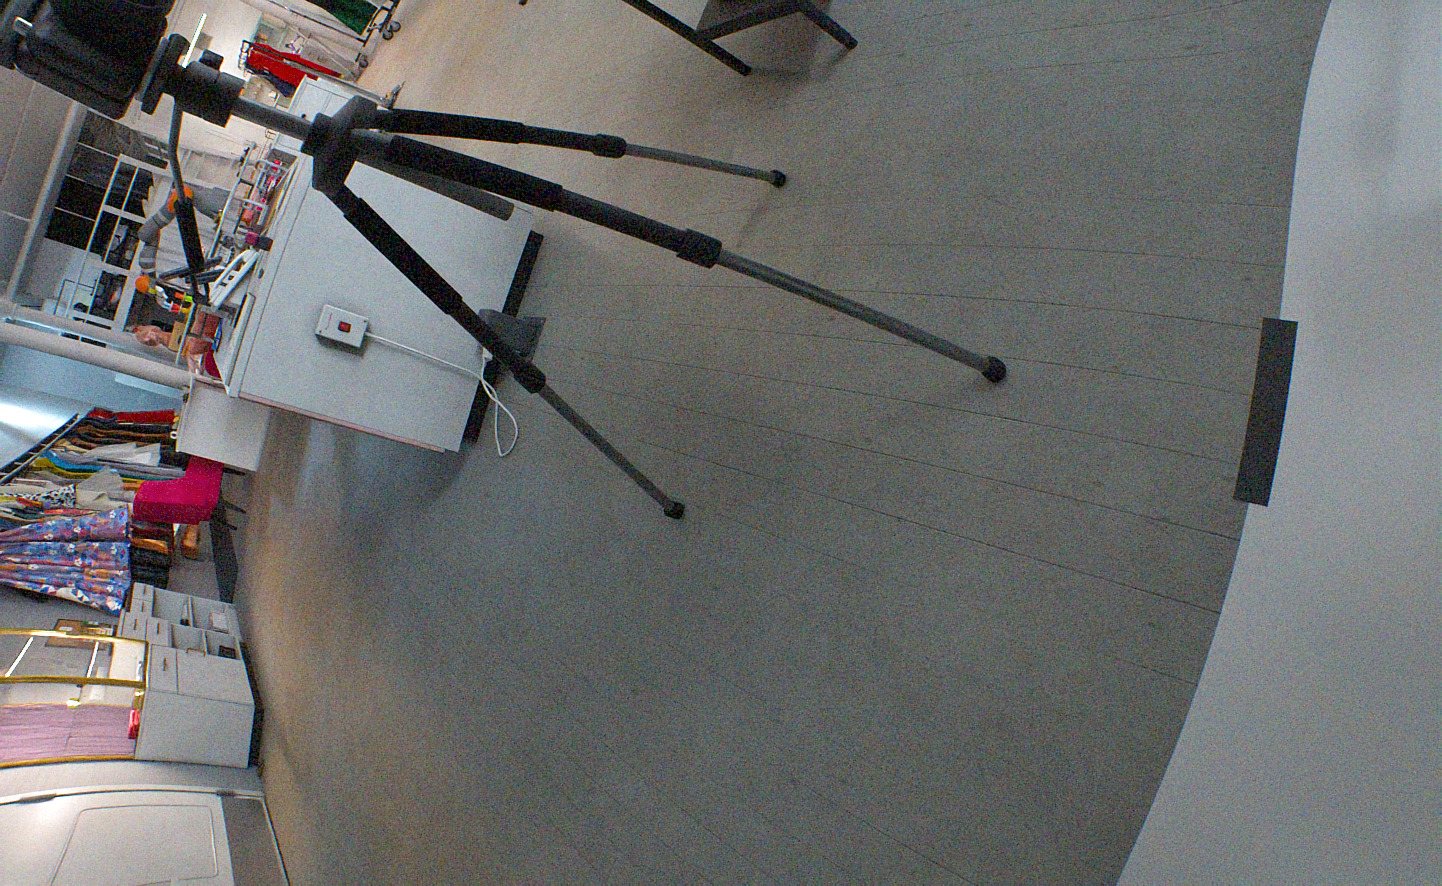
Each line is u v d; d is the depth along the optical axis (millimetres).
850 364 1230
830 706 1096
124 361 7166
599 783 1437
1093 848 752
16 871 2585
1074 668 844
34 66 567
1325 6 744
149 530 5812
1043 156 1033
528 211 2146
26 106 9190
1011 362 1012
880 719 1028
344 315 1835
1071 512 899
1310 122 729
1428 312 615
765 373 1371
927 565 1038
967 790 900
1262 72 782
